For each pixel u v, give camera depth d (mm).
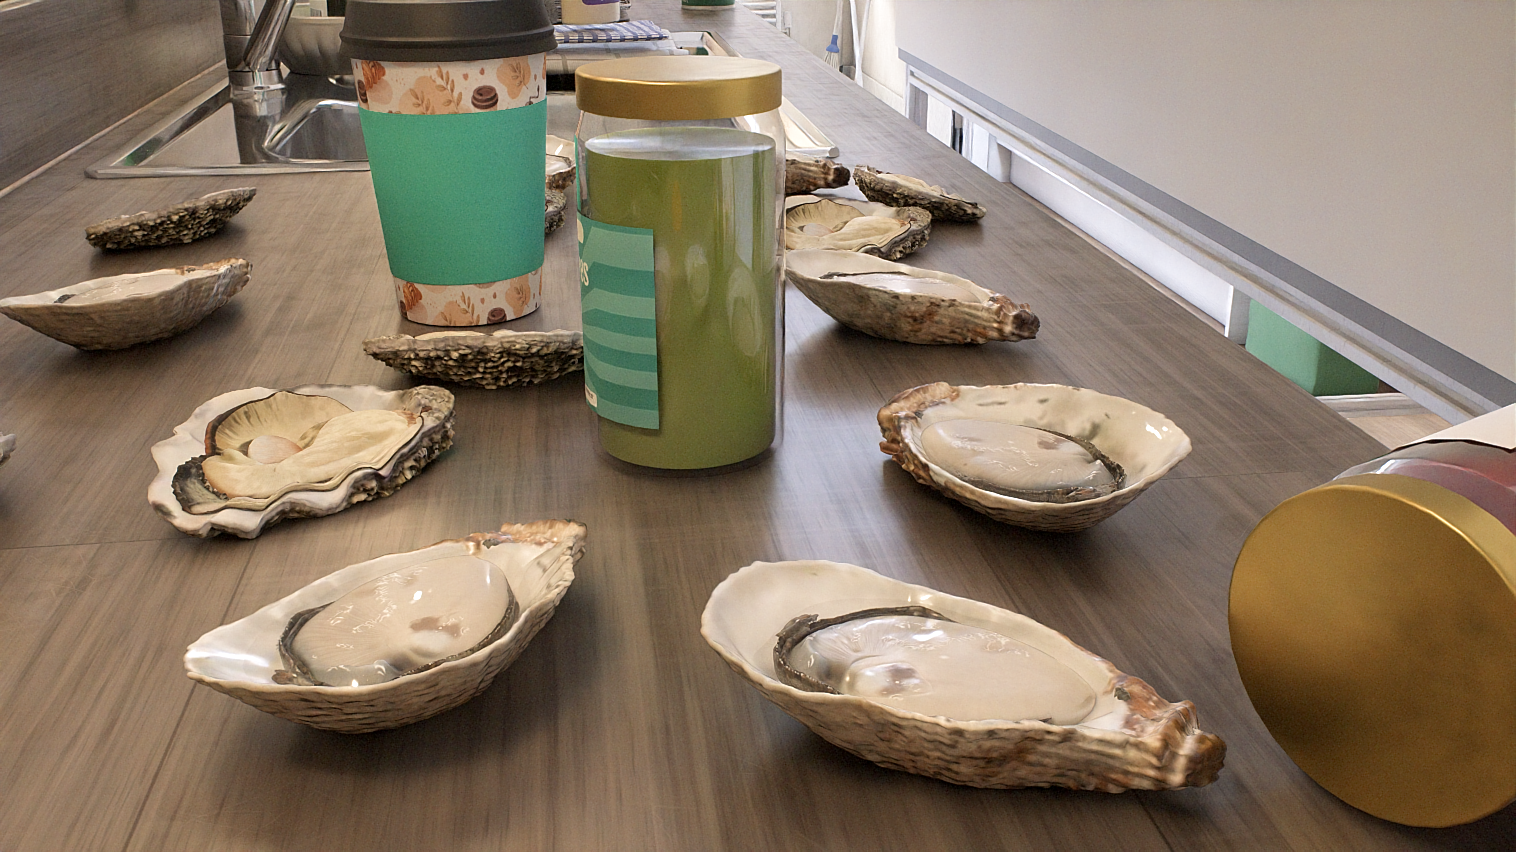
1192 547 415
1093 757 290
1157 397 532
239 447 452
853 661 320
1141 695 307
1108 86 1351
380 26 567
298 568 404
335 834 292
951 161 963
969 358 575
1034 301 651
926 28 2052
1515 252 768
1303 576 294
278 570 403
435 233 598
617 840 290
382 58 567
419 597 345
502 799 303
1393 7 872
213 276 596
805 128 1055
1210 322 3720
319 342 597
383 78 576
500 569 367
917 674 313
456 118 577
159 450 433
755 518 434
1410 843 288
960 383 547
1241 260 1127
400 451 456
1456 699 272
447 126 578
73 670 352
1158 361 571
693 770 313
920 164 954
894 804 301
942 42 1964
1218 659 356
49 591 391
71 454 483
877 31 7216
